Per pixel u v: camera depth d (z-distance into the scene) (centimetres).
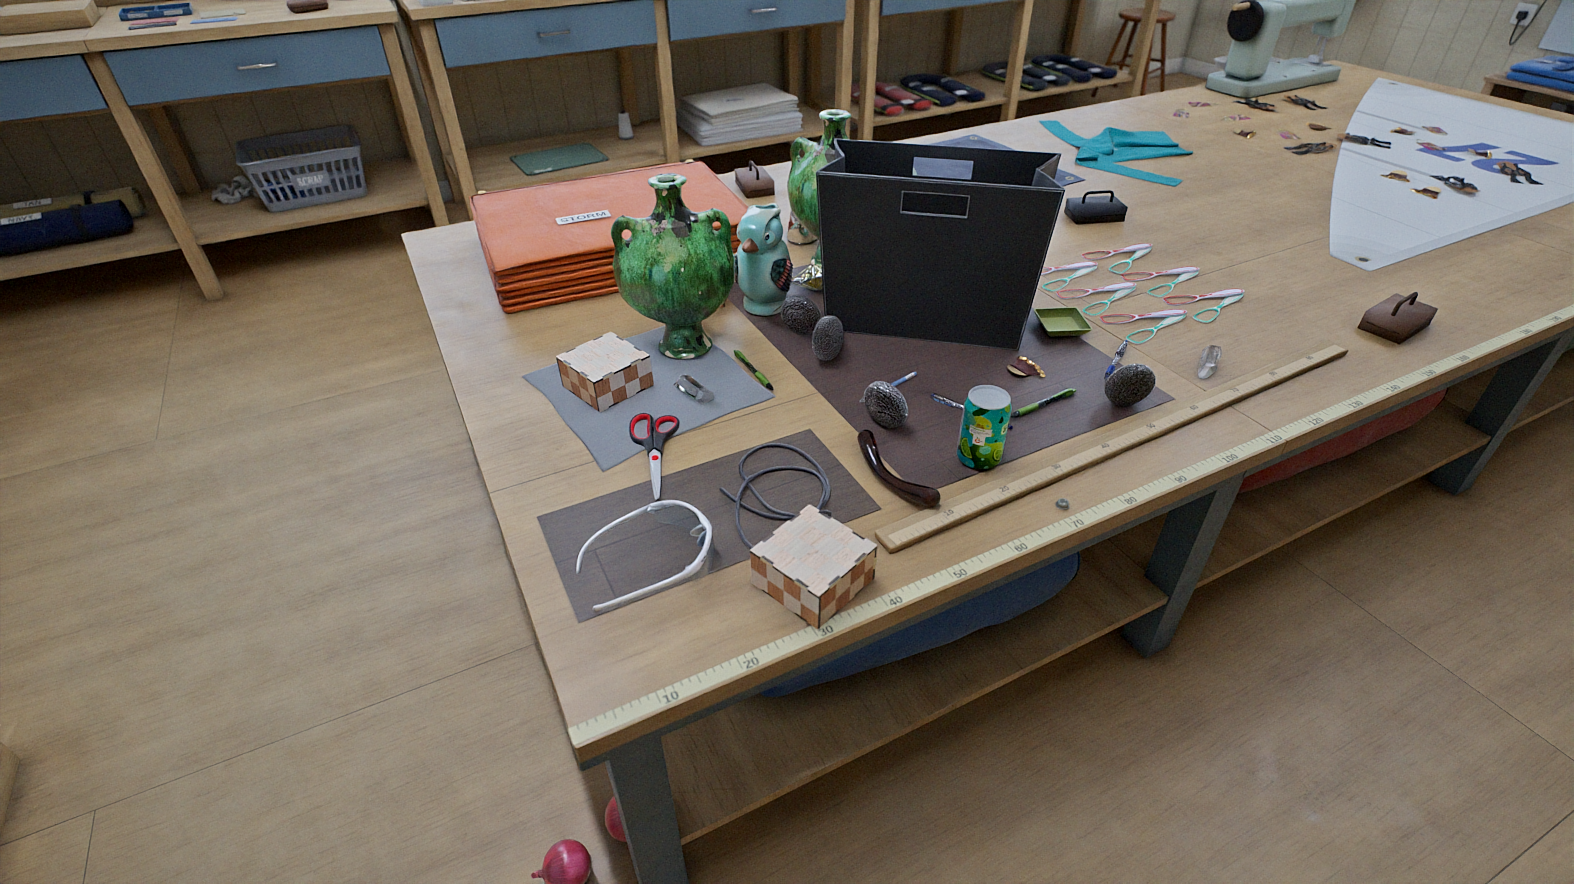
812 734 134.5
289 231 344.8
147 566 191.8
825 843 139.1
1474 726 155.6
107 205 282.0
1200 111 261.0
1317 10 269.9
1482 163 221.2
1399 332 147.2
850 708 138.3
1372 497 180.0
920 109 396.9
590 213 171.1
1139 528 172.0
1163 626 163.0
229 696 163.4
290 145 316.7
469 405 135.4
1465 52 399.1
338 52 271.5
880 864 136.3
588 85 371.7
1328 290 164.6
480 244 185.7
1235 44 271.1
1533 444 223.5
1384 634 173.0
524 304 160.3
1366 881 133.5
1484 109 259.6
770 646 95.9
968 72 455.0
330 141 337.0
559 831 141.2
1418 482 211.5
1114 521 114.0
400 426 234.7
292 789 147.7
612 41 309.1
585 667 93.8
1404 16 417.3
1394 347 147.2
